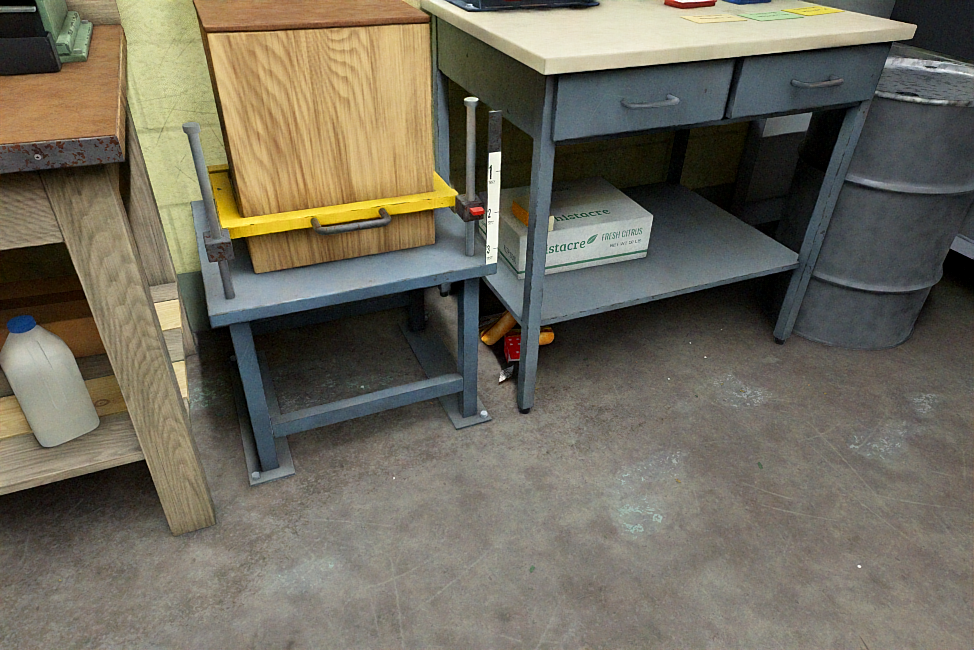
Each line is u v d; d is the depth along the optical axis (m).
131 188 1.651
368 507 1.505
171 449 1.312
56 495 1.518
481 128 2.057
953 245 2.217
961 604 1.351
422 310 2.031
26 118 0.997
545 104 1.315
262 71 1.214
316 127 1.302
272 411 1.747
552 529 1.467
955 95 1.749
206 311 2.019
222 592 1.326
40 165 0.936
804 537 1.470
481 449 1.662
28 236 1.022
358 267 1.449
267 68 1.214
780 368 1.966
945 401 1.863
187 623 1.272
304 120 1.286
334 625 1.273
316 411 1.555
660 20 1.557
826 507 1.541
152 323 1.162
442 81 1.853
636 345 2.043
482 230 1.992
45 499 1.508
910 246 1.858
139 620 1.276
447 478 1.581
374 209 1.396
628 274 1.840
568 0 1.724
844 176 1.767
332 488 1.548
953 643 1.283
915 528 1.500
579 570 1.384
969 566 1.424
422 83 1.338
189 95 1.699
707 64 1.400
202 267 1.431
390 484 1.562
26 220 1.009
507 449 1.664
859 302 1.970
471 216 1.432
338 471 1.591
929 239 1.853
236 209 1.378
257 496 1.524
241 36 1.172
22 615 1.283
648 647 1.253
